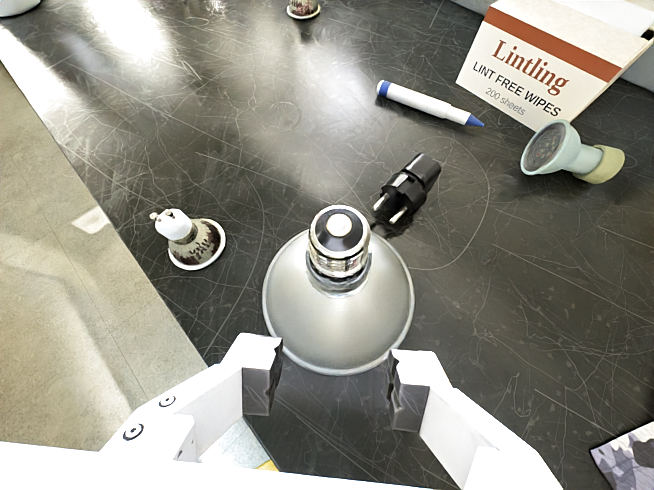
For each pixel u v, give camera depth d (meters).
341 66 0.328
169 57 0.342
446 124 0.284
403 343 0.195
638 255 0.219
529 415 0.175
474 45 0.272
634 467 0.161
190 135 0.285
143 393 0.942
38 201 1.291
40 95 0.316
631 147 0.266
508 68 0.262
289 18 0.374
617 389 0.180
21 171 1.370
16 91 1.631
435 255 0.223
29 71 0.336
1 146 1.445
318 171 0.262
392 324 0.168
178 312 0.207
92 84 0.323
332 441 0.172
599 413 0.175
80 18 0.384
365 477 0.164
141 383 0.955
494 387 0.182
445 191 0.249
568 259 0.219
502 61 0.262
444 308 0.205
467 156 0.266
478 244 0.226
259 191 0.253
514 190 0.248
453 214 0.239
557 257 0.220
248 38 0.356
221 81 0.320
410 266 0.219
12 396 0.946
